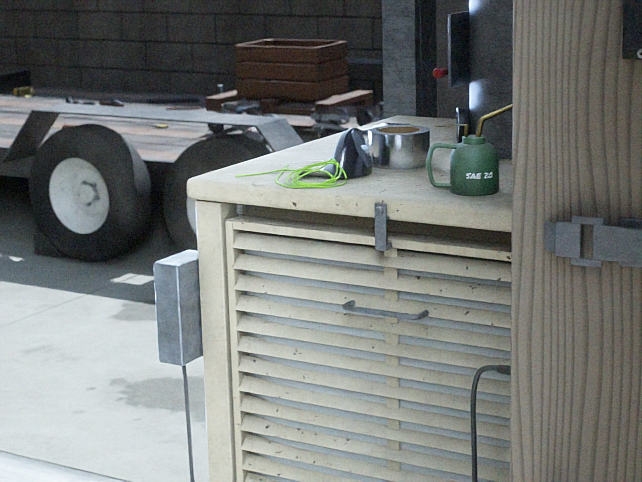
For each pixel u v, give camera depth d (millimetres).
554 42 1728
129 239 6908
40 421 4896
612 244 1726
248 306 2540
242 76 7611
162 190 6953
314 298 2457
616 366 1780
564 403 1829
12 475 4437
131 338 5802
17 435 4771
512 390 1864
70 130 6900
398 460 2439
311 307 2480
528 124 1769
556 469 1856
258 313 2549
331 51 7504
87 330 5926
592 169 1739
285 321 2516
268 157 2700
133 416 4921
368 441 2480
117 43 9888
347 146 2483
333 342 2458
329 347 2478
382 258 2375
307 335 2487
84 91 9592
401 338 2397
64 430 4806
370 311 2357
